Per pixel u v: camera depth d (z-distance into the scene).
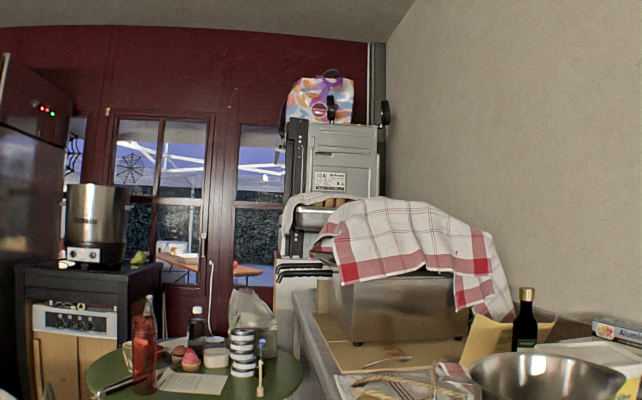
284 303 1.889
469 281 1.041
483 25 1.420
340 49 2.719
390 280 1.005
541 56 1.081
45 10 2.169
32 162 1.863
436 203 1.815
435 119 1.866
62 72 2.362
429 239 1.037
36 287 1.604
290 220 1.593
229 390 1.056
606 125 0.834
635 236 0.736
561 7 0.980
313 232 1.975
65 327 1.665
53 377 1.629
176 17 2.407
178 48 2.521
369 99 2.731
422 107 2.037
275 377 1.183
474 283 1.046
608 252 0.811
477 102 1.469
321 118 2.176
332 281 1.290
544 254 1.045
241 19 2.458
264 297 2.465
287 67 2.641
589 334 0.811
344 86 2.156
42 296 1.605
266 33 2.639
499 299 1.050
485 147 1.403
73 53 2.387
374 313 0.991
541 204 1.074
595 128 0.871
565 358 0.400
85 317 1.690
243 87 2.574
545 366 0.412
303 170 1.982
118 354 1.243
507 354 0.429
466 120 1.555
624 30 0.763
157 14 2.356
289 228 1.575
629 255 0.748
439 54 1.833
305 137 2.000
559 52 1.000
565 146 0.981
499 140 1.311
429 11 1.961
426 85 1.990
